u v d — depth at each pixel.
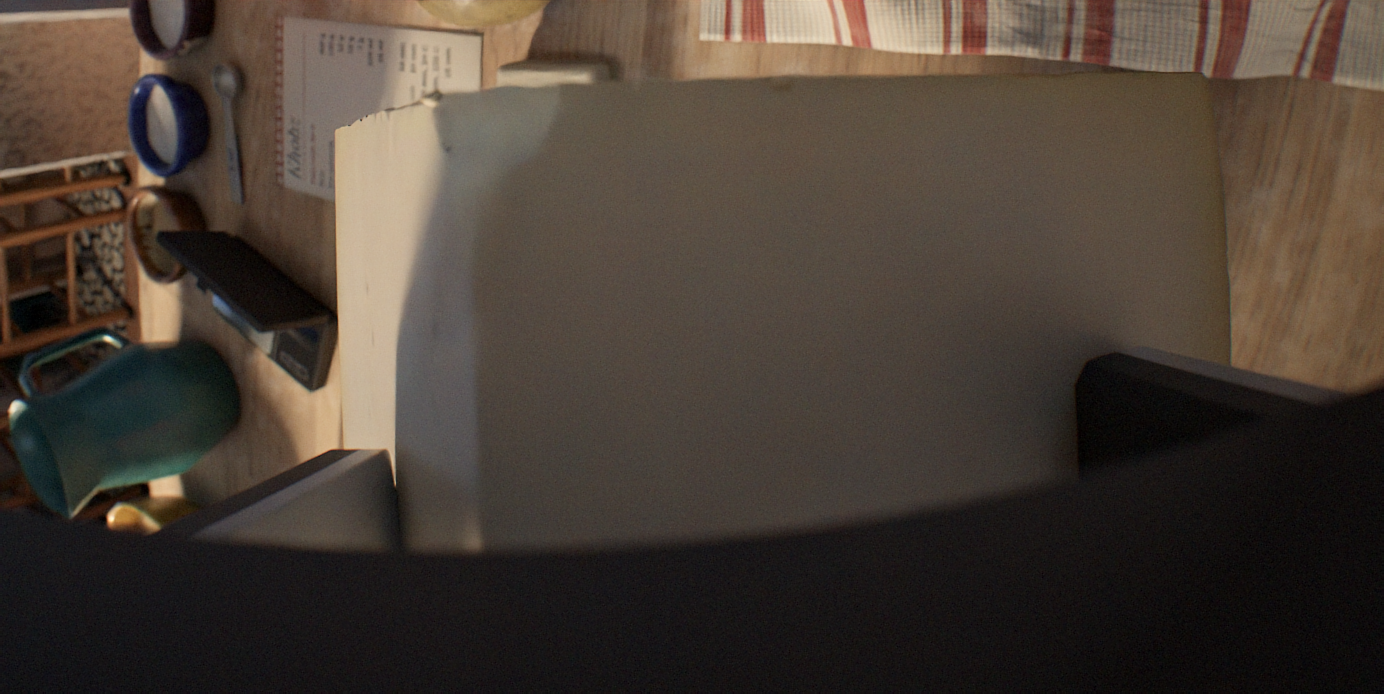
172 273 0.611
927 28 0.319
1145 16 0.269
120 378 0.559
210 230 0.635
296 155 0.569
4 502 1.917
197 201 0.644
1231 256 0.264
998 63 0.323
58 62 1.409
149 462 0.541
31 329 2.493
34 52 1.347
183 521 0.060
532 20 0.458
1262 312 0.254
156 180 0.678
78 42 1.410
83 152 1.654
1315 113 0.245
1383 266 0.225
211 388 0.599
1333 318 0.236
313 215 0.564
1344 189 0.237
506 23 0.430
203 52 0.630
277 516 0.064
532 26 0.458
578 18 0.442
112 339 0.630
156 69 0.670
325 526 0.071
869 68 0.356
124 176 2.189
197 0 0.593
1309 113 0.247
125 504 0.617
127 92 1.615
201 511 0.064
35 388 0.547
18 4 1.273
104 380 0.555
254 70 0.594
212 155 0.628
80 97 1.522
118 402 0.542
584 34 0.440
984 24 0.306
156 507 0.612
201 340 0.646
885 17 0.330
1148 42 0.267
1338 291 0.236
